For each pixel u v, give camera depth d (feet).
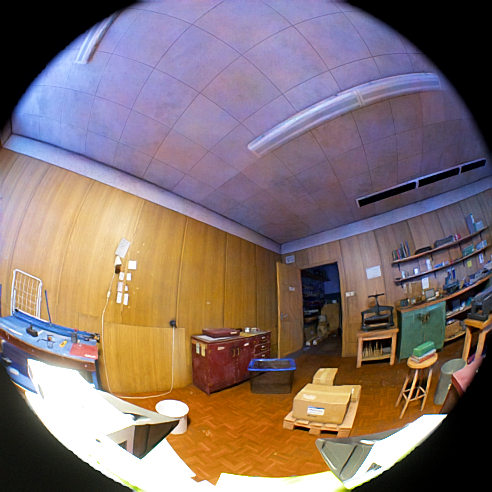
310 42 1.401
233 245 9.922
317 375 4.008
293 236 12.573
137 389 3.726
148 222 6.376
